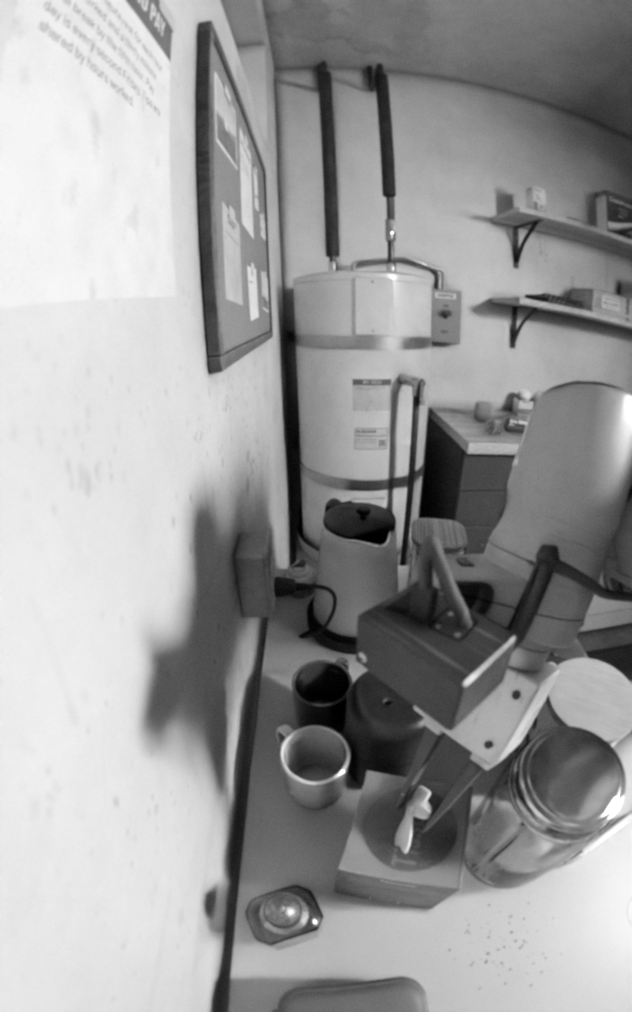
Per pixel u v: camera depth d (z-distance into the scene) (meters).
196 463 0.366
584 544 0.216
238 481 0.575
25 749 0.112
